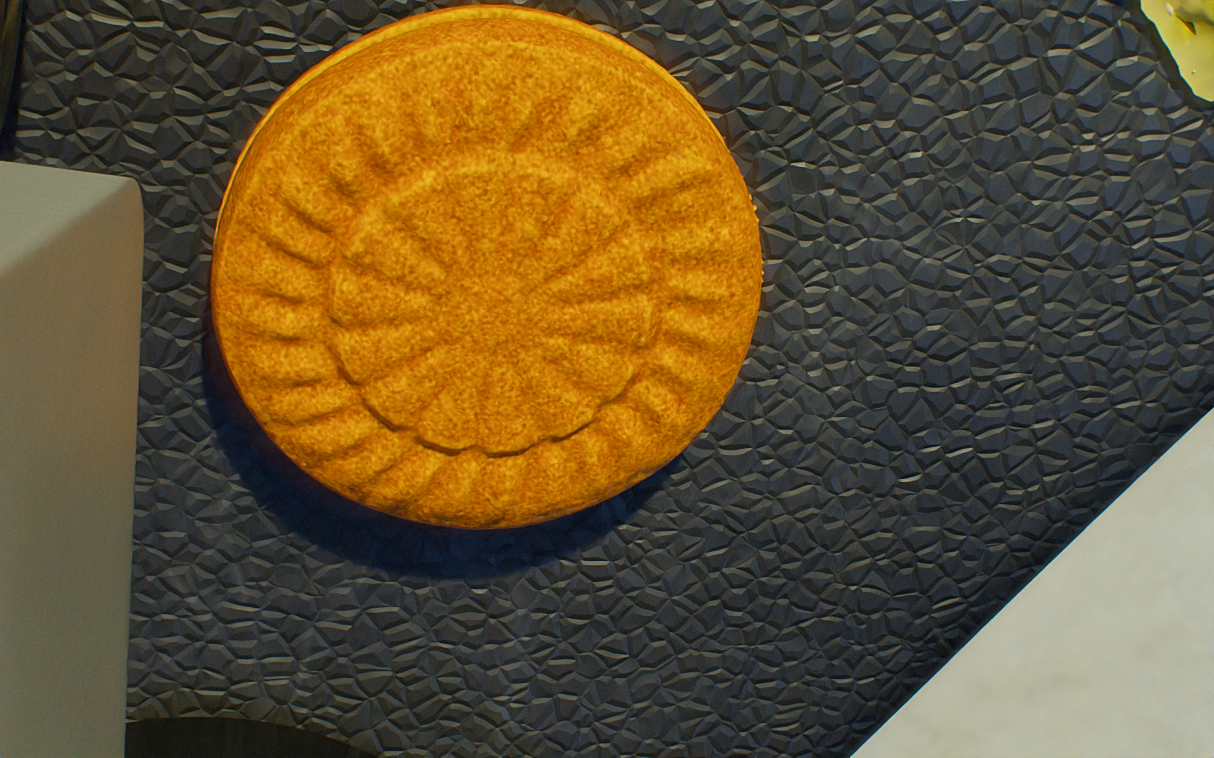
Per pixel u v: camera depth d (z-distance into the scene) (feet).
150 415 0.581
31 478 0.251
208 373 0.578
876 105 0.570
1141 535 0.656
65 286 0.256
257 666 0.626
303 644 0.624
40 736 0.275
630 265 0.530
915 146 0.577
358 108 0.504
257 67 0.540
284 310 0.529
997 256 0.597
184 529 0.600
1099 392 0.624
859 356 0.606
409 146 0.512
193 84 0.539
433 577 0.620
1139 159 0.588
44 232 0.244
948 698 0.675
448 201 0.517
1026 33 0.567
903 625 0.655
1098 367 0.620
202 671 0.624
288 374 0.535
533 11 0.525
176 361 0.575
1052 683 0.678
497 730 0.648
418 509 0.564
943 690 0.673
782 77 0.563
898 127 0.574
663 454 0.566
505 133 0.513
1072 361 0.617
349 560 0.613
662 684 0.650
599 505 0.617
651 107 0.517
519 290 0.530
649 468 0.569
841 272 0.593
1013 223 0.593
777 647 0.651
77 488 0.279
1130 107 0.581
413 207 0.515
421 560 0.617
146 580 0.606
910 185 0.583
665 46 0.554
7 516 0.241
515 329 0.535
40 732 0.275
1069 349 0.615
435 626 0.628
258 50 0.538
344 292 0.524
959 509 0.637
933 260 0.595
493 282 0.528
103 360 0.286
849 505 0.630
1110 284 0.606
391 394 0.539
